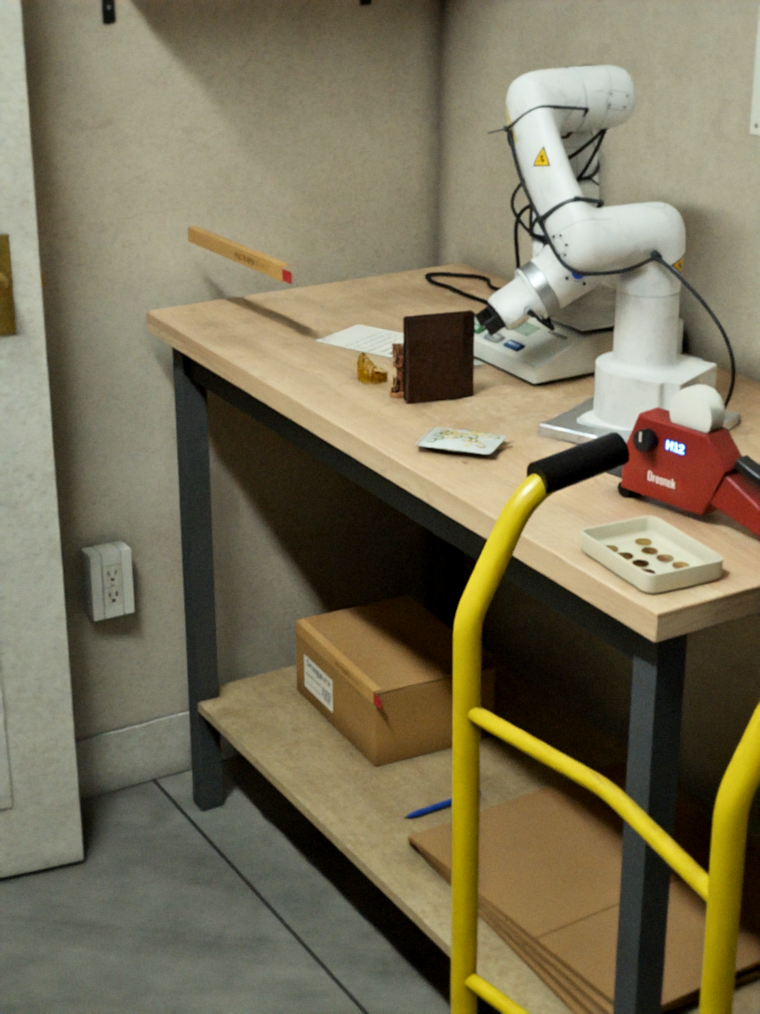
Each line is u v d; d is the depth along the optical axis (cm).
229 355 266.7
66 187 283.9
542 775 287.8
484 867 258.0
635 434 207.8
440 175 317.4
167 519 313.0
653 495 210.3
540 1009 233.5
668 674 193.2
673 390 225.6
